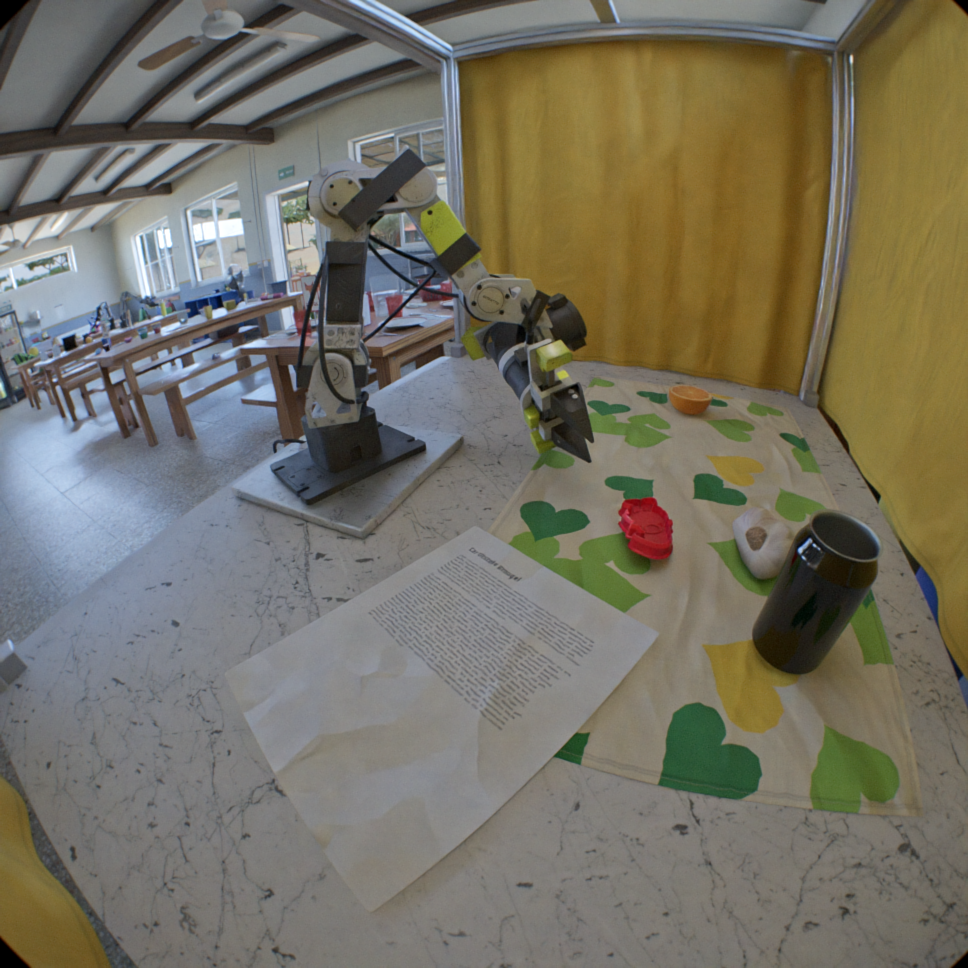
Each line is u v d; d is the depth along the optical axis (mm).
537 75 660
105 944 369
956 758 164
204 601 354
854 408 578
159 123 2758
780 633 255
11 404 5002
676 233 747
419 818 204
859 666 255
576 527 440
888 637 272
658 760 227
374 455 542
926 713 203
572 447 476
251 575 387
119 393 2819
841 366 640
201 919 132
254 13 1578
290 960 124
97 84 1518
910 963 73
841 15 1012
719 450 574
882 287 467
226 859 167
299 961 124
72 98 1598
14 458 2707
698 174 660
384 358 1391
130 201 5022
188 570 391
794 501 457
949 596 266
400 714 267
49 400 4280
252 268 5364
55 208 3499
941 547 306
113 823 165
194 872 155
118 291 6974
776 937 118
